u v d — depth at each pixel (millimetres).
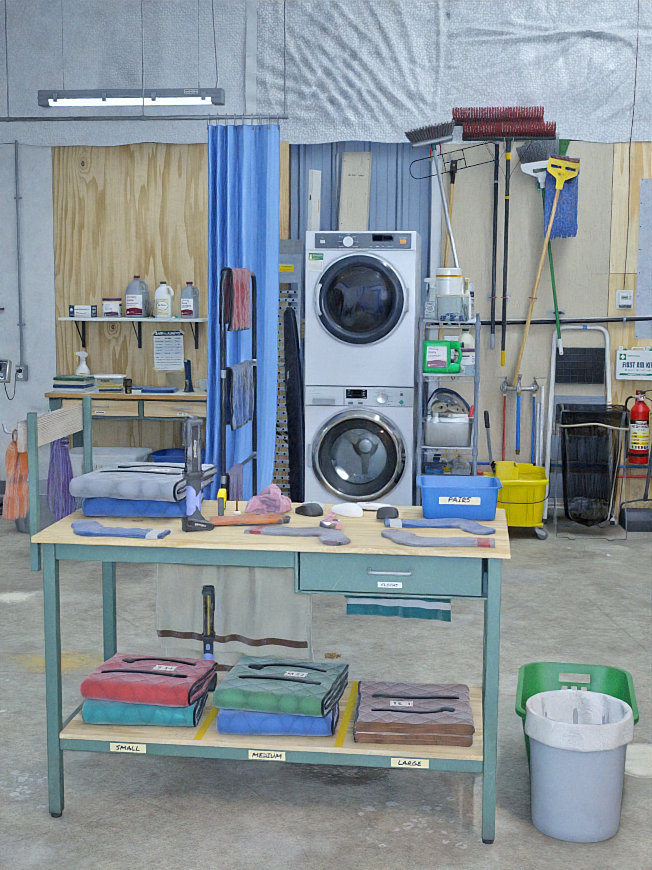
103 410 8188
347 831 3606
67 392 8236
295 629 4239
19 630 5638
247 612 4261
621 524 8097
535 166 8058
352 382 7578
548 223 8008
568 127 8090
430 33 8119
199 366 8614
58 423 3847
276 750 3576
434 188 8277
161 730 3676
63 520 3791
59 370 8743
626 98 7987
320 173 8095
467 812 3739
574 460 7681
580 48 7978
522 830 3619
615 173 8101
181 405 8117
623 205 8121
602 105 8039
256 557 3508
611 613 5989
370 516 3885
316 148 8437
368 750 3536
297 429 7946
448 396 7721
